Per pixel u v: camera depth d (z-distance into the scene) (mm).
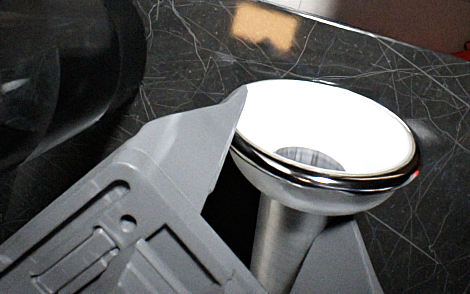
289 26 211
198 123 100
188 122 96
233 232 213
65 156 230
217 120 111
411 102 201
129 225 74
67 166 229
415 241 199
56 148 231
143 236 72
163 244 74
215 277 72
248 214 212
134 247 68
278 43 212
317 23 209
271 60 212
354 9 1078
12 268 78
